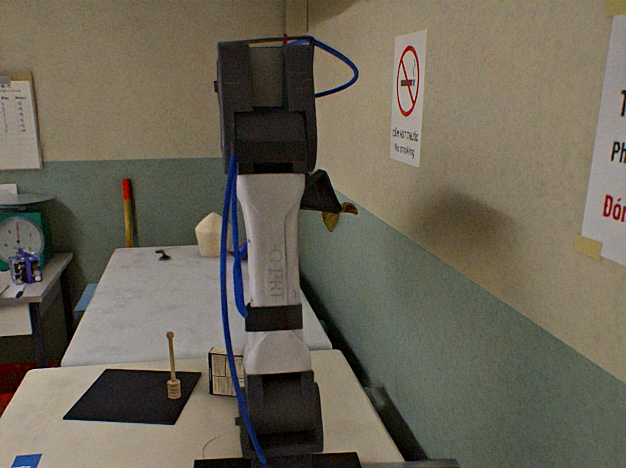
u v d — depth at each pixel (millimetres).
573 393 589
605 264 533
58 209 2279
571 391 592
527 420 676
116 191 2290
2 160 2187
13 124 2156
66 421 916
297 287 606
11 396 2142
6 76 2101
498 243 721
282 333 603
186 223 2362
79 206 2287
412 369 1041
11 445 855
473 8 753
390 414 1179
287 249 601
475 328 793
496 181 718
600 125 528
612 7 505
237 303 610
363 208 1295
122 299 1515
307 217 1957
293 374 625
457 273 840
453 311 859
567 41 570
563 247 593
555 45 589
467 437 834
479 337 783
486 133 736
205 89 2229
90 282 2376
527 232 656
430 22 889
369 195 1246
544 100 612
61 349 2439
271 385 611
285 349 605
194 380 1034
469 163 786
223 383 980
